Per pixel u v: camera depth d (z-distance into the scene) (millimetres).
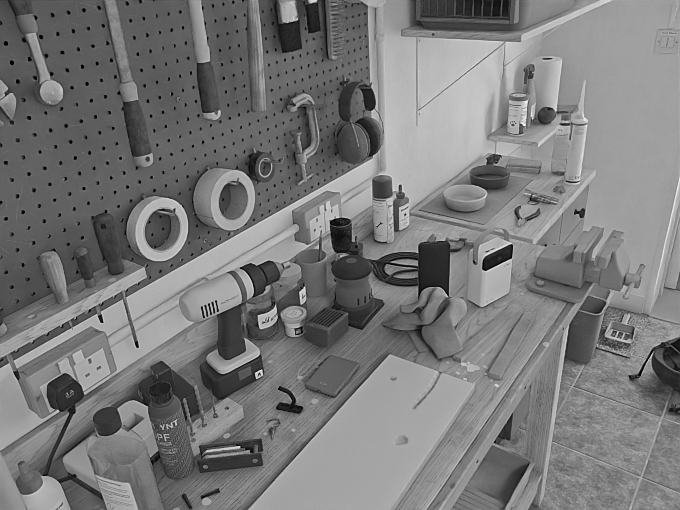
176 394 1098
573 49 2498
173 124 1071
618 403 2307
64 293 922
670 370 2264
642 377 2426
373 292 1455
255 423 1091
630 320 2751
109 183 994
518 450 2133
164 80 1034
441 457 997
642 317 2765
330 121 1444
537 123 2413
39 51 824
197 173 1145
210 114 1070
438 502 921
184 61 1059
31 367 965
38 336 887
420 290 1382
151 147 1045
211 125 1145
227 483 976
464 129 2137
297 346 1285
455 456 997
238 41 1149
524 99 2214
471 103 2133
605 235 2753
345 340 1293
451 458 994
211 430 1046
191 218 1158
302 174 1378
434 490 940
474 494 1753
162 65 1024
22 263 933
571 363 2526
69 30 880
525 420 2258
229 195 1227
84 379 1025
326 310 1297
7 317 901
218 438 1064
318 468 969
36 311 911
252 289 1116
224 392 1147
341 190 1598
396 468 960
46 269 891
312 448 1007
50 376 970
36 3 834
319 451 1000
